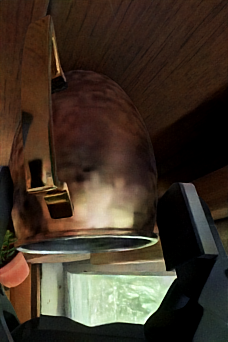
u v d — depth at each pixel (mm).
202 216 72
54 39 72
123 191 77
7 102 118
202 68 102
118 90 92
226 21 82
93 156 75
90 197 75
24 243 87
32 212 84
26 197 86
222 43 91
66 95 85
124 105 87
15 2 74
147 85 110
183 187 79
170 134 152
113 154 77
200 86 112
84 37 86
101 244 150
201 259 68
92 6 76
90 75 94
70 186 75
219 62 99
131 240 130
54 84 86
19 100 117
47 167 55
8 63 96
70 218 76
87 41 88
